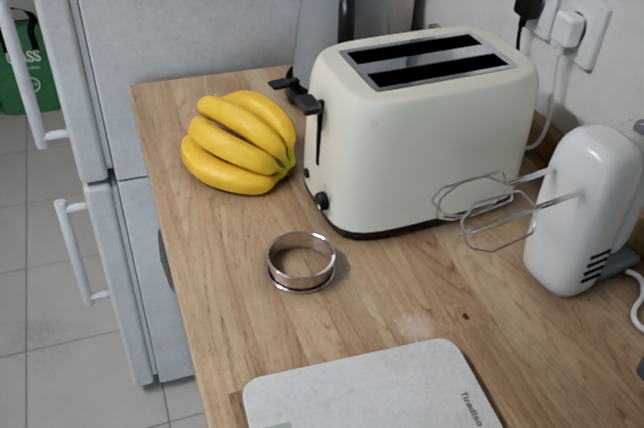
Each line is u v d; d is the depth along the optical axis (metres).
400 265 0.755
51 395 1.637
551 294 0.727
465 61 0.756
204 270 0.738
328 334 0.673
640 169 0.623
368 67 0.725
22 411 1.600
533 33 0.928
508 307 0.710
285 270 0.743
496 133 0.748
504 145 0.766
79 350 1.748
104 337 1.784
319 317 0.690
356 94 0.680
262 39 1.133
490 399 0.618
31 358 1.722
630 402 0.620
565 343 0.673
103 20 1.022
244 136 0.840
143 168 1.218
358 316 0.693
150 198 1.266
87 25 1.019
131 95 1.035
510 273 0.751
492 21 1.019
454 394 0.600
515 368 0.647
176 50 1.094
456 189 0.779
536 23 0.902
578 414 0.608
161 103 1.019
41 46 2.488
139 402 1.630
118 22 1.032
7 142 2.493
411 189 0.749
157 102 1.021
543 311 0.707
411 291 0.724
